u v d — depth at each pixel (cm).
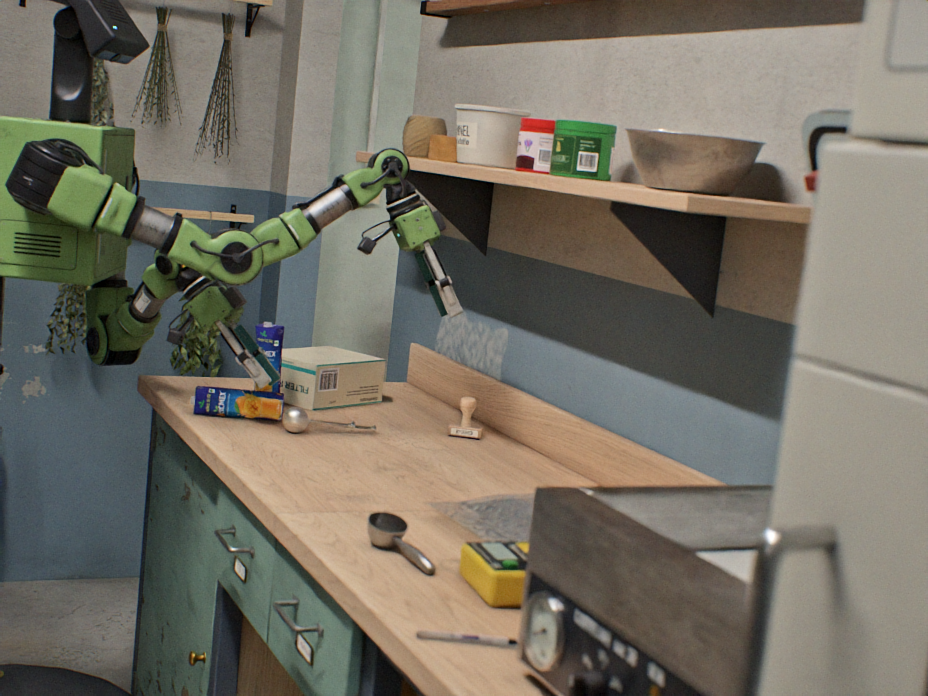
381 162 233.1
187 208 406.8
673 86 215.4
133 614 388.1
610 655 123.0
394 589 162.9
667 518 141.6
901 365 77.5
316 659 175.4
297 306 407.3
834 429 82.5
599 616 125.3
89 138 228.1
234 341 237.6
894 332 78.2
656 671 116.1
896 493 77.5
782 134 189.9
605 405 230.5
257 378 237.9
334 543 178.7
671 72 216.0
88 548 412.1
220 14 401.1
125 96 393.9
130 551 417.6
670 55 216.5
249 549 203.6
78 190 218.0
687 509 142.5
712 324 203.3
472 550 167.0
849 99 177.5
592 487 139.7
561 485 223.9
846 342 81.8
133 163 266.6
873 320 79.8
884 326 78.9
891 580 77.6
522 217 261.3
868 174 80.7
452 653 144.2
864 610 79.5
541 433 246.1
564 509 131.9
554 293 248.4
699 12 209.6
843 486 81.6
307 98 397.7
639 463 215.9
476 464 232.3
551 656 133.0
